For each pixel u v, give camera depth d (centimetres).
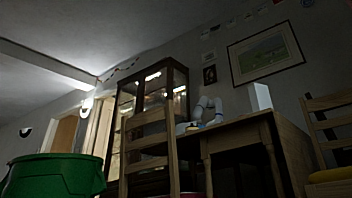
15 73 354.0
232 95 226.6
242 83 225.3
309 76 194.0
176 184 105.8
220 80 243.4
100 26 288.6
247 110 210.4
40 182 161.3
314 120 176.2
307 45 208.2
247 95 217.6
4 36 286.6
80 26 285.2
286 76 205.2
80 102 377.4
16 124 481.0
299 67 202.6
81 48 320.3
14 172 166.4
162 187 181.0
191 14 286.9
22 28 278.4
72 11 264.3
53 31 287.7
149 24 294.2
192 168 165.4
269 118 112.0
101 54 335.9
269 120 114.7
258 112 107.1
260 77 217.1
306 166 109.2
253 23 255.6
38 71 323.1
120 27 293.6
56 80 346.9
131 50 335.1
